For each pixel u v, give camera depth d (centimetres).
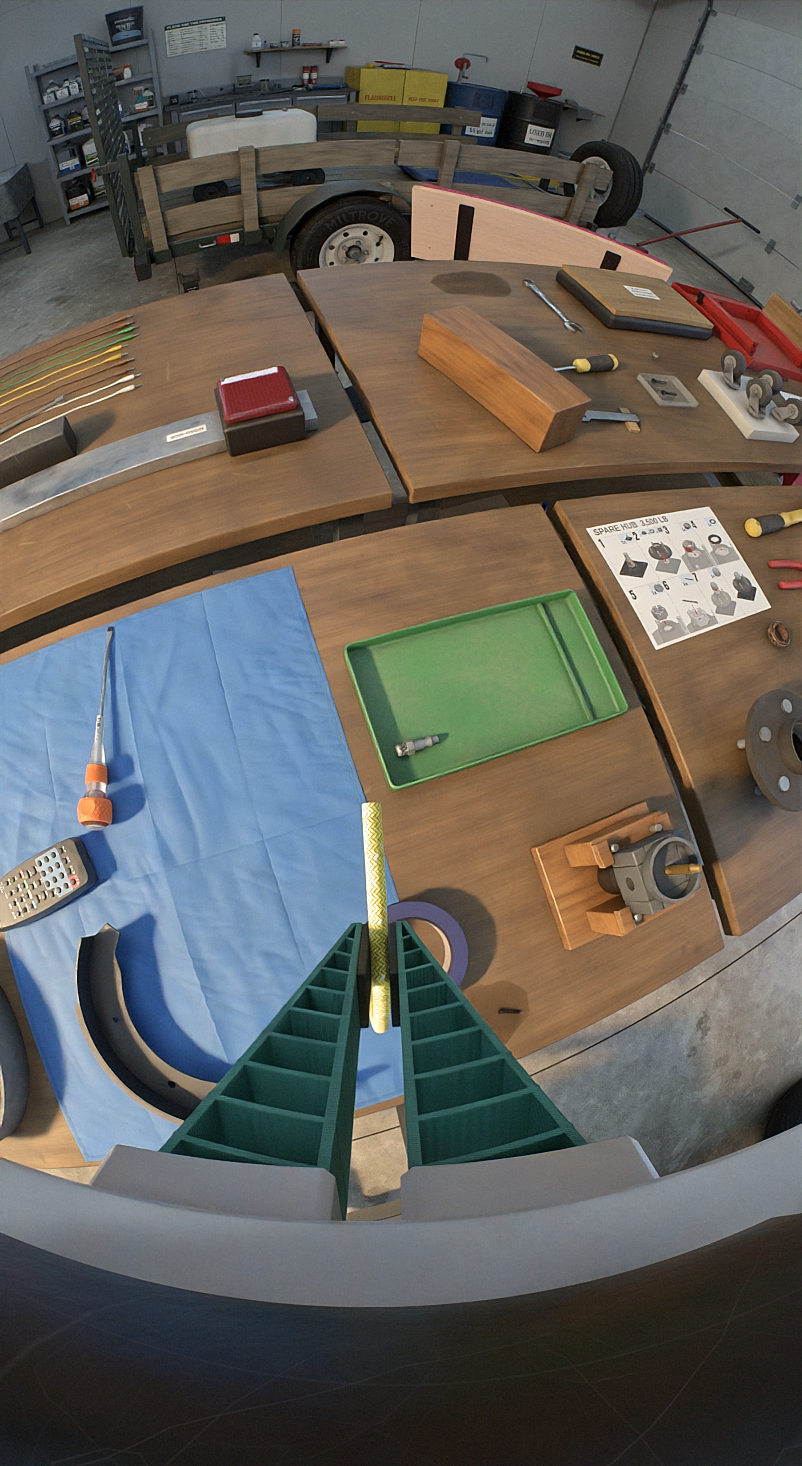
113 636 56.5
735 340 91.6
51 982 46.0
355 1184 112.7
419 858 53.5
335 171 177.1
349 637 59.0
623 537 66.9
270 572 60.2
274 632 58.3
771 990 135.4
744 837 57.2
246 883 51.2
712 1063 128.1
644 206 303.4
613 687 59.2
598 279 82.8
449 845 54.1
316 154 121.5
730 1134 121.3
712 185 222.6
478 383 68.5
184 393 68.0
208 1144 5.0
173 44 114.8
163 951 48.4
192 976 48.0
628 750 58.6
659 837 43.1
